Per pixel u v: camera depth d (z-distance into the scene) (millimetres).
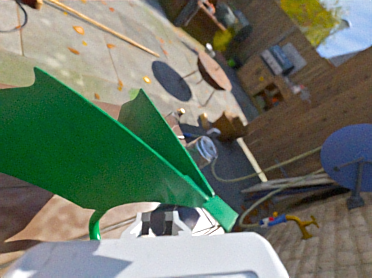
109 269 131
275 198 2636
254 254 153
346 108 2072
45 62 1132
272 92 5061
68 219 301
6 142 234
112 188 218
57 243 148
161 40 2646
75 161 222
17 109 213
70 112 191
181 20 3425
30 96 201
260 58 4864
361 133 1070
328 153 1162
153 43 2407
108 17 1939
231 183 1970
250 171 2500
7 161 244
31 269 126
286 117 2410
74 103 183
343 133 1120
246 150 2803
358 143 1076
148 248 150
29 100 204
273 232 1268
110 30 1766
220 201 161
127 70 1691
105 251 144
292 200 2117
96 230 272
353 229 819
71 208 312
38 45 1157
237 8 5958
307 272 655
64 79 1163
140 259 140
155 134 227
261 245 163
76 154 216
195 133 1975
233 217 150
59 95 187
